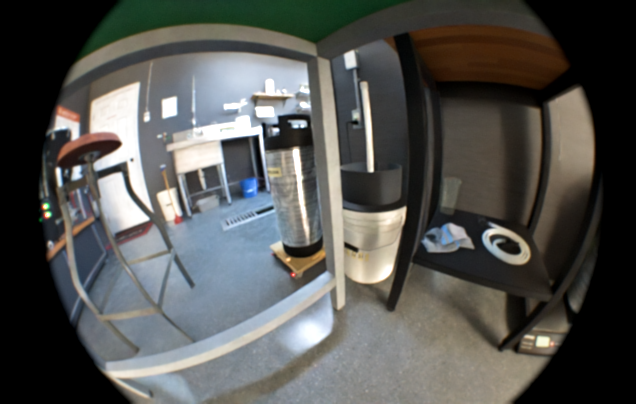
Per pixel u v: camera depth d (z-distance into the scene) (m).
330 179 0.349
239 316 0.475
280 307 0.338
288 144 0.566
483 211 0.478
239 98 2.074
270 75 2.301
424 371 0.203
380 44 0.576
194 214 1.621
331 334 0.415
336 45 0.219
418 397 0.126
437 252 0.350
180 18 0.063
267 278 0.703
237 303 0.539
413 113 0.273
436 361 0.218
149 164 1.336
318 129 0.325
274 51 0.216
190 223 1.367
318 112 0.309
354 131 0.913
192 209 1.796
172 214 1.477
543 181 0.182
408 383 0.185
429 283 0.541
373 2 0.114
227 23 0.125
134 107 0.925
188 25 0.086
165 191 1.542
